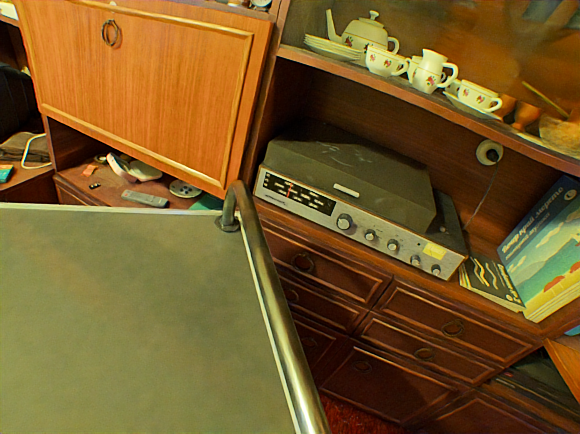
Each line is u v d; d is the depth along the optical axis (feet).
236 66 1.933
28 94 3.992
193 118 2.266
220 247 1.753
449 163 2.823
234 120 2.118
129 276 1.410
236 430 0.960
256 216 1.332
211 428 0.945
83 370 0.980
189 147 2.416
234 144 2.236
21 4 2.398
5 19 2.733
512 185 2.634
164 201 3.644
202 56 1.986
